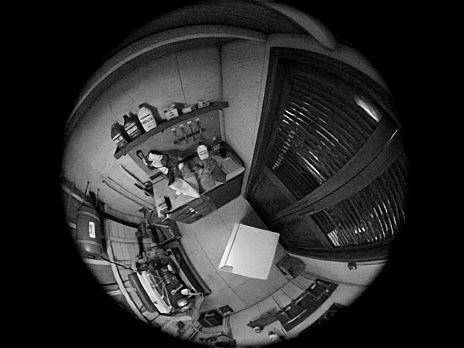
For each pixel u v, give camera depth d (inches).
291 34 4.57
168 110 23.06
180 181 34.38
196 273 41.26
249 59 15.04
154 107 22.73
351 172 12.02
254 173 45.50
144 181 39.38
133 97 15.38
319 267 23.87
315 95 12.16
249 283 40.01
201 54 17.07
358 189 10.99
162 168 35.20
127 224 34.40
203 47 15.11
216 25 4.12
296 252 39.70
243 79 21.08
